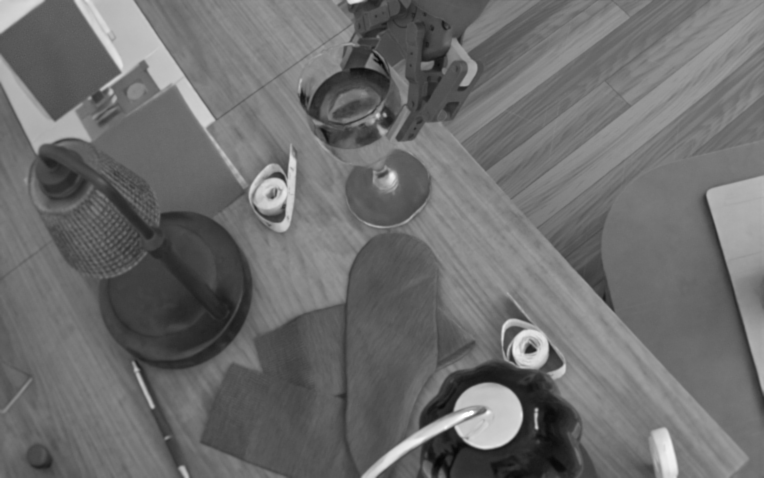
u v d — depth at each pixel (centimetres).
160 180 103.5
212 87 108.9
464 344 90.0
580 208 178.3
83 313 96.6
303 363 90.9
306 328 92.5
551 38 196.9
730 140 181.6
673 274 138.8
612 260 141.0
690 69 190.1
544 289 93.4
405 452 58.2
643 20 196.7
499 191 99.0
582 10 199.4
